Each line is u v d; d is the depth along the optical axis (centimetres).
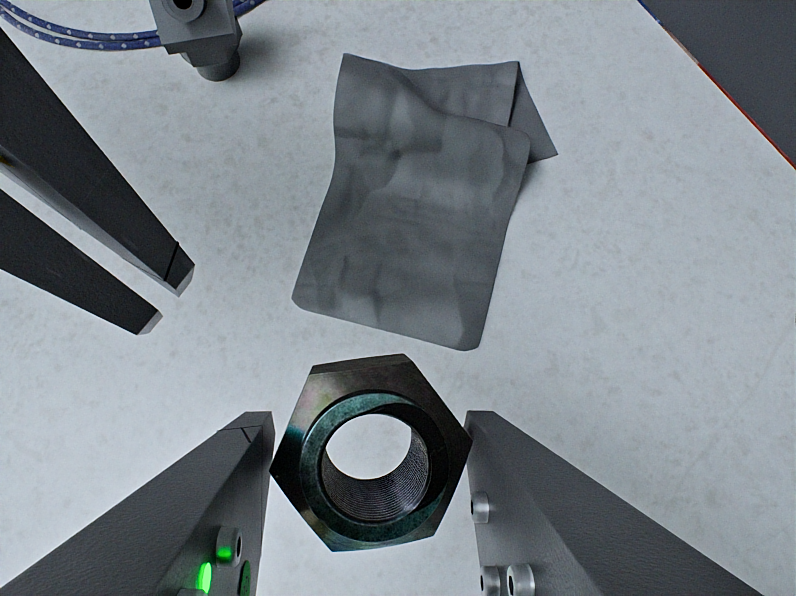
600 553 7.3
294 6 37.5
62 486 29.2
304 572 27.8
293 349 31.0
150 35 36.7
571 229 32.6
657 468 28.8
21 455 29.7
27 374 30.9
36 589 6.4
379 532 12.7
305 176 34.0
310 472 12.5
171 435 29.8
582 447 29.2
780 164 33.4
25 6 38.0
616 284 31.6
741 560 27.5
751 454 28.9
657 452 29.0
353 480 15.3
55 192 10.0
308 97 35.5
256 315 31.6
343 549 13.5
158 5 30.7
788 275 31.5
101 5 37.9
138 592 6.4
